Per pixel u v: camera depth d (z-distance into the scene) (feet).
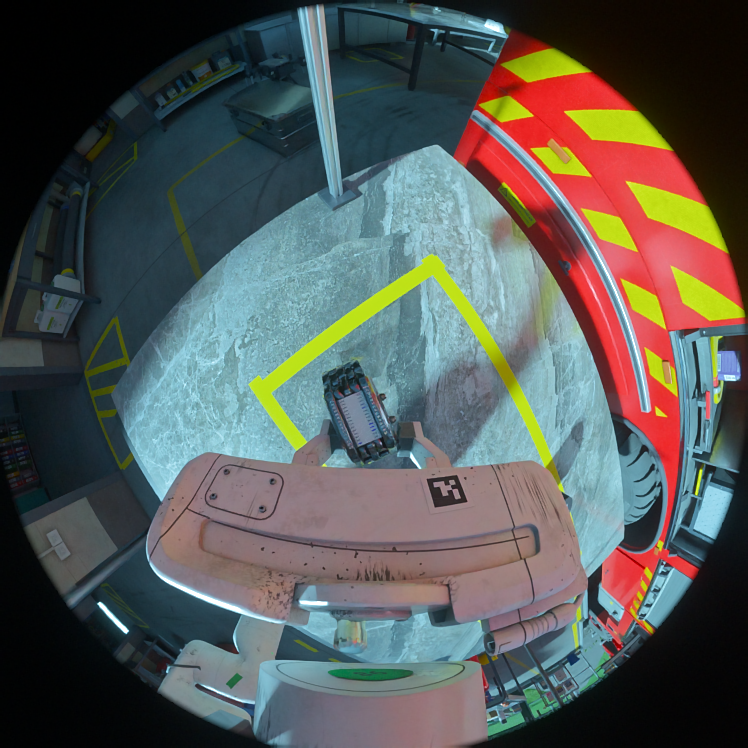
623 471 2.479
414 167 1.294
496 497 0.297
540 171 1.470
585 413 1.418
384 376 1.353
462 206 1.320
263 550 0.228
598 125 0.559
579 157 0.984
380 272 1.326
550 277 1.361
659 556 1.356
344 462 1.367
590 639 7.248
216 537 0.227
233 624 3.894
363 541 0.248
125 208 3.255
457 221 1.324
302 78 3.223
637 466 2.147
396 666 0.164
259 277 1.302
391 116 3.448
